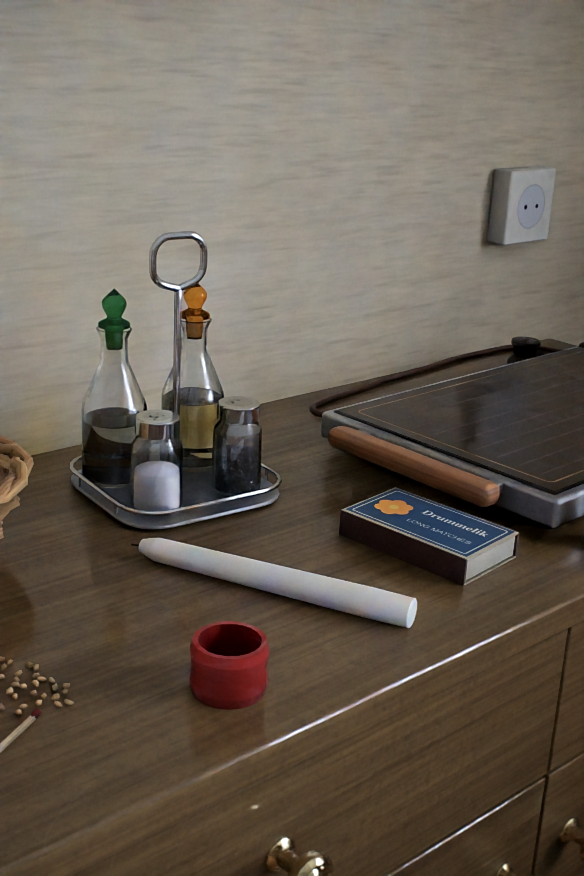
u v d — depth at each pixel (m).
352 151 1.159
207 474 0.945
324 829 0.685
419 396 1.067
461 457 0.921
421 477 0.898
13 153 0.915
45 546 0.817
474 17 1.220
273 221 1.116
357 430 0.964
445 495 0.943
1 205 0.921
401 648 0.708
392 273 1.251
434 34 1.188
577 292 1.498
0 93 0.893
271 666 0.681
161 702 0.639
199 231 1.060
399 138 1.198
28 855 0.519
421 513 0.854
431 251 1.284
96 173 0.970
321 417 1.114
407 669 0.685
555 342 1.429
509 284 1.396
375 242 1.220
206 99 1.023
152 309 1.050
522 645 0.753
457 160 1.268
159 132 1.000
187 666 0.676
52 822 0.541
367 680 0.671
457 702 0.743
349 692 0.658
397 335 1.286
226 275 1.097
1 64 0.887
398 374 1.245
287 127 1.094
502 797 0.820
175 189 1.029
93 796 0.560
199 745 0.603
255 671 0.633
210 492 0.909
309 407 1.130
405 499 0.878
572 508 0.867
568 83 1.359
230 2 1.010
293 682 0.665
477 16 1.223
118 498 0.889
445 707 0.735
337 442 0.960
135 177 0.997
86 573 0.781
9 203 0.925
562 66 1.343
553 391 1.102
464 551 0.795
